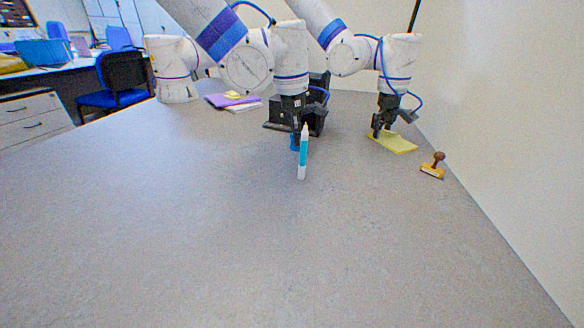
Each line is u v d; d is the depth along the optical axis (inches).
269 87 53.38
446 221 18.42
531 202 15.43
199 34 13.58
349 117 38.40
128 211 17.69
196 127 31.87
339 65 22.64
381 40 24.41
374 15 45.50
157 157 24.63
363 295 13.02
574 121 13.48
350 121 36.80
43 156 23.73
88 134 28.47
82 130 29.35
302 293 12.95
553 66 15.23
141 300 12.22
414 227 17.69
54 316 11.39
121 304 12.00
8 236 15.24
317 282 13.54
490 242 16.78
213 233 16.27
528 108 16.67
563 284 12.87
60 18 139.57
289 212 18.44
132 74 68.65
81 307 11.79
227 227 16.80
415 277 14.12
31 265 13.59
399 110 27.45
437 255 15.58
